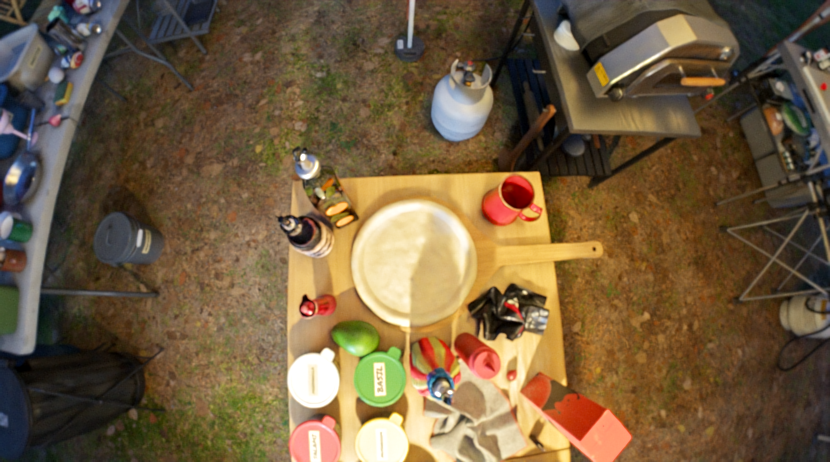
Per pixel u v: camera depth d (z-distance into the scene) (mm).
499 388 569
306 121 1671
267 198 1549
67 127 848
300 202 660
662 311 1436
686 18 585
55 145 821
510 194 665
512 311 558
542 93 1489
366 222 627
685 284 1475
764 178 1639
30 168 791
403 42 1781
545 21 1006
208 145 1628
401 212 641
